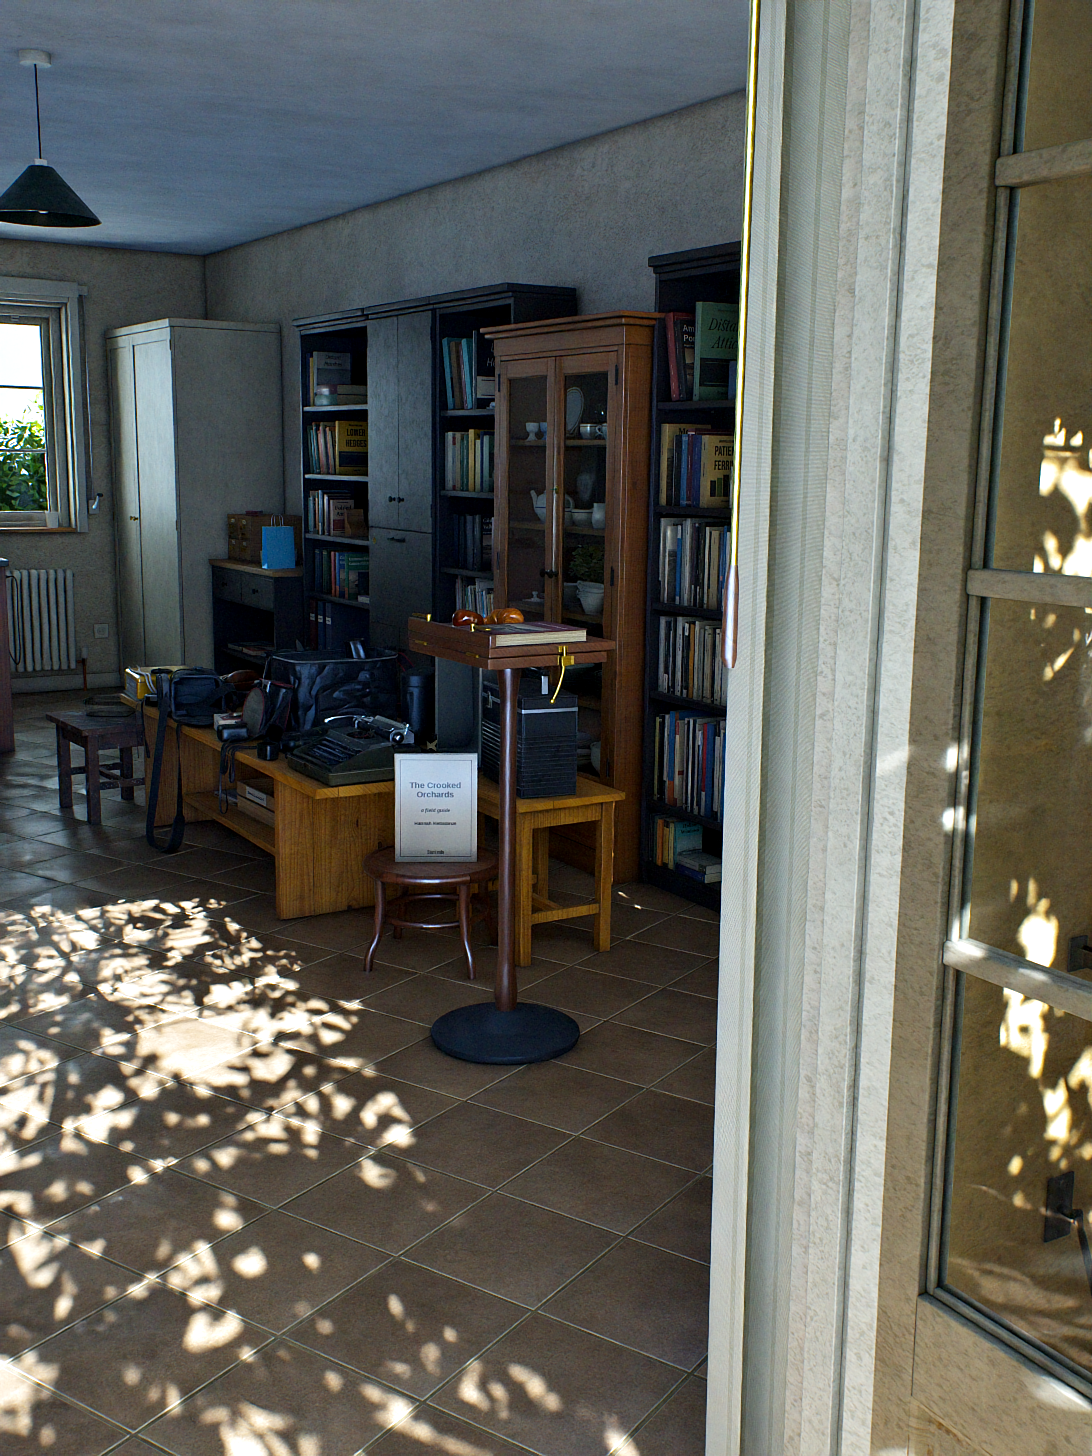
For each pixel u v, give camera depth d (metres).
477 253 6.383
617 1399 2.361
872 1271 1.559
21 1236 2.826
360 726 4.697
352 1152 3.172
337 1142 3.217
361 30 4.237
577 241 5.733
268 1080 3.528
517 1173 3.089
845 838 1.609
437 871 4.223
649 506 4.966
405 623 6.541
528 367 5.351
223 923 4.697
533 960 4.384
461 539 6.196
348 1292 2.648
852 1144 1.662
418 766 4.269
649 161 5.309
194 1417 2.307
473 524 6.107
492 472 5.916
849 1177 1.669
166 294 9.109
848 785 1.598
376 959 4.375
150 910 4.814
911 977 1.473
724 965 1.905
